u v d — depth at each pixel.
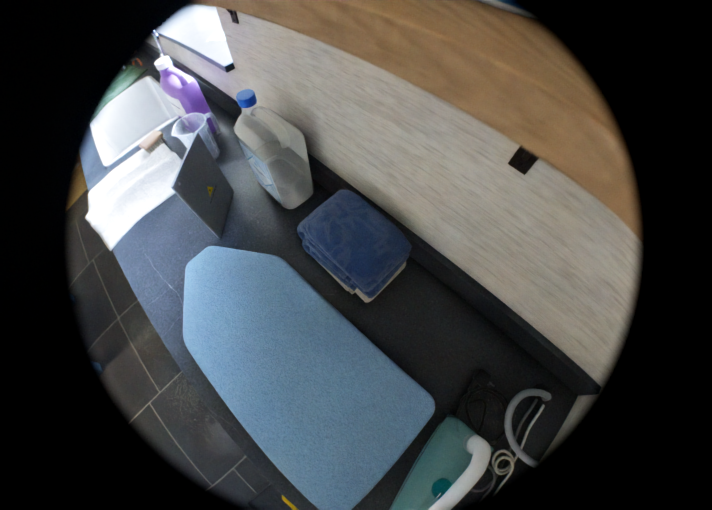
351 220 0.564
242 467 1.139
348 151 0.595
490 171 0.363
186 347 0.572
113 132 1.147
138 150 0.866
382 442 0.456
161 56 0.970
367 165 0.579
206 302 0.572
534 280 0.440
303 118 0.634
